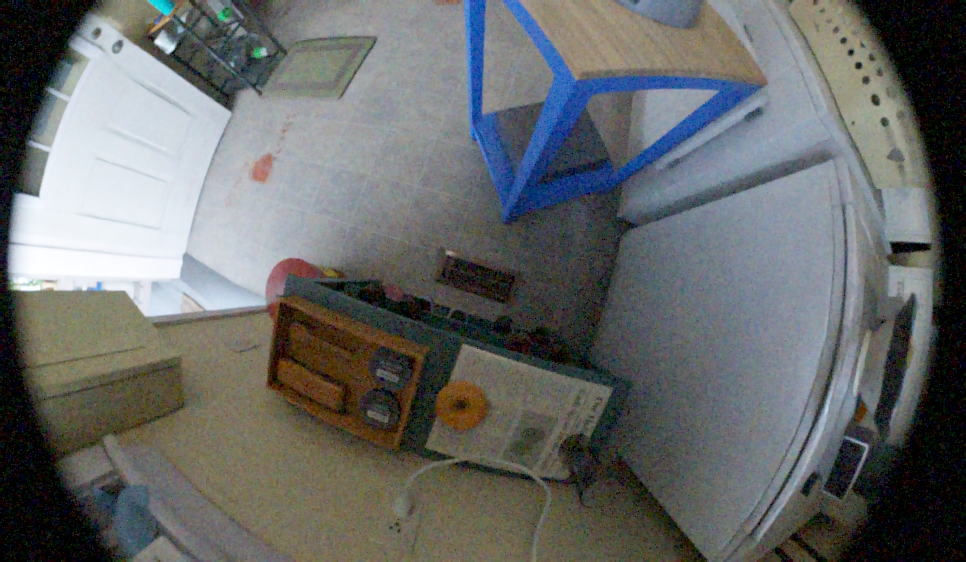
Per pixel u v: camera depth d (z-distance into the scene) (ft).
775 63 0.675
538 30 0.793
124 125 1.255
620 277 2.925
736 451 0.789
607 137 3.444
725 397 1.042
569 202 3.406
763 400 0.770
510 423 1.533
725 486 0.728
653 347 1.945
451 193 3.411
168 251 2.993
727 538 0.497
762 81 0.719
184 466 0.560
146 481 0.285
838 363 0.377
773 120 0.827
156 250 2.689
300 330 1.444
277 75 3.499
